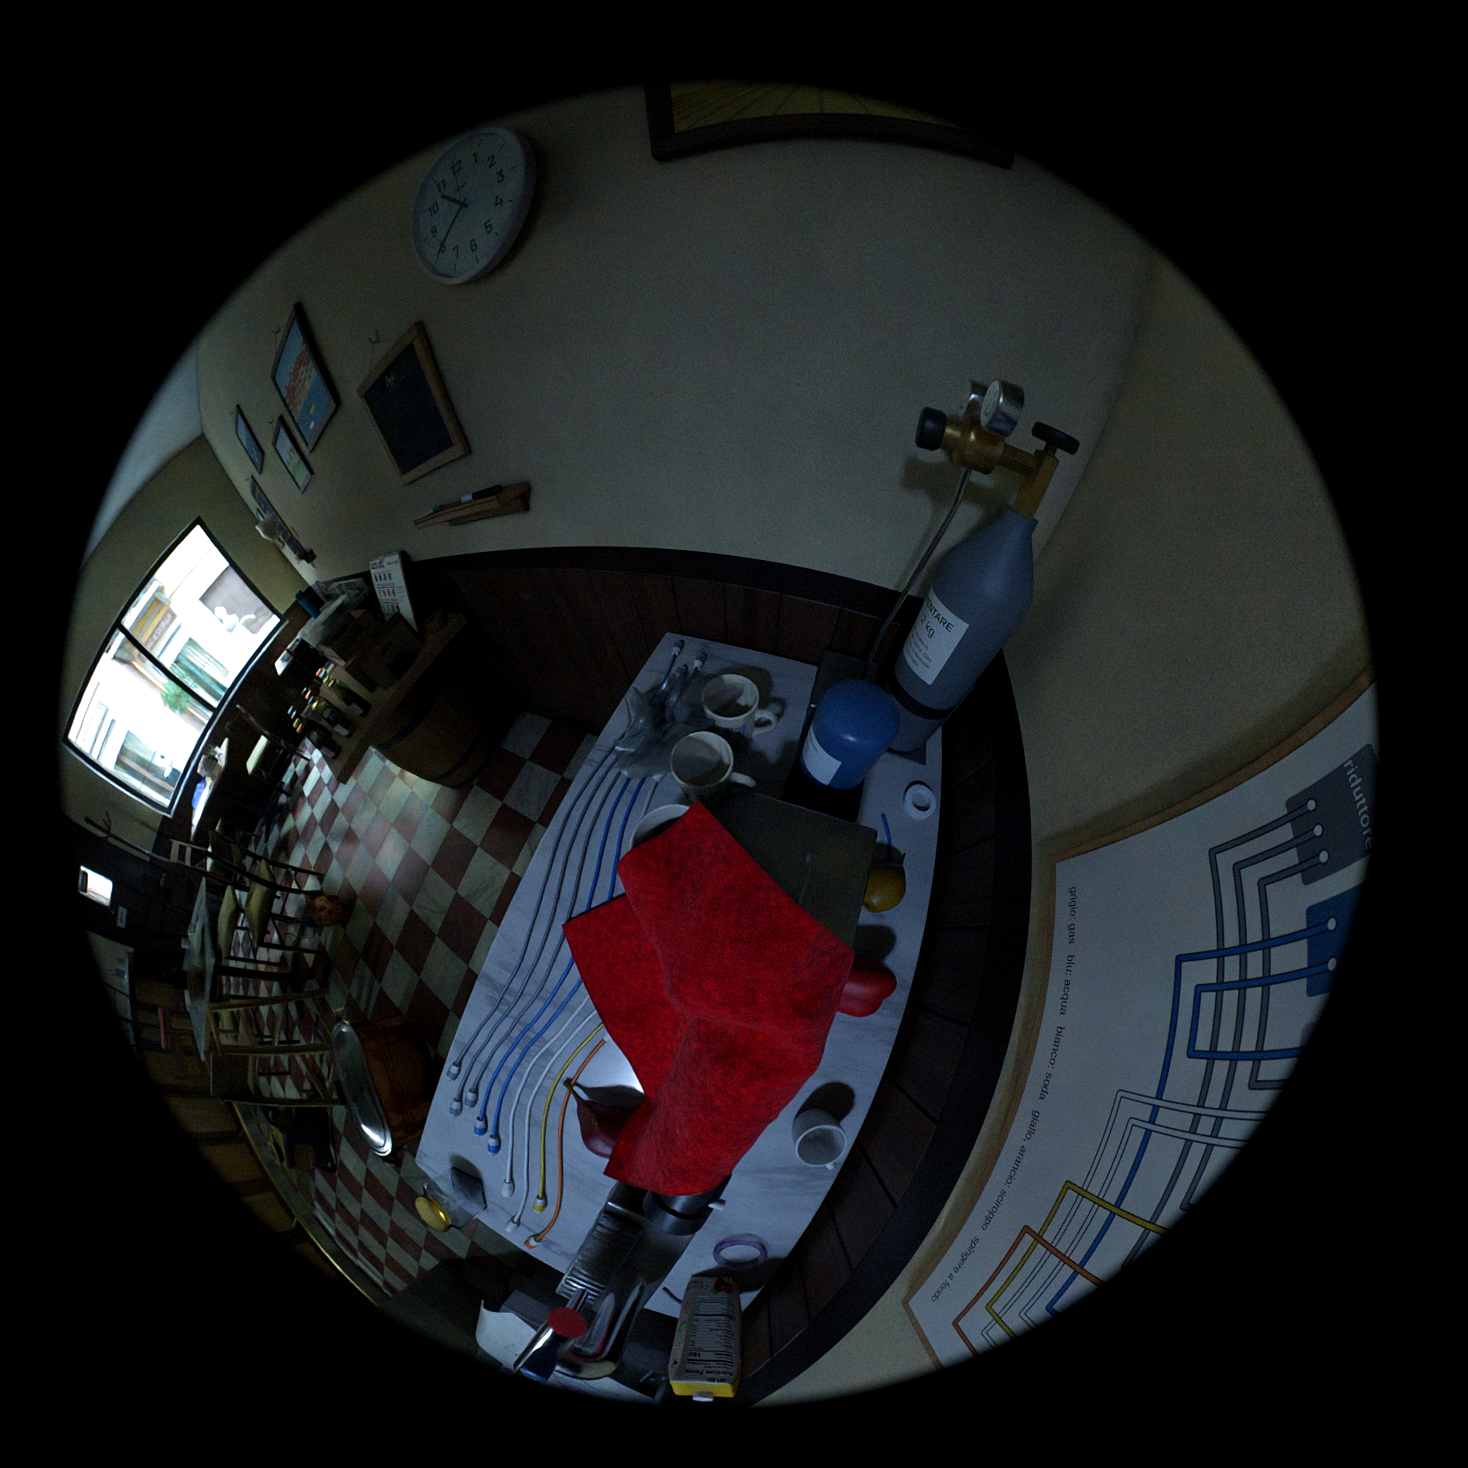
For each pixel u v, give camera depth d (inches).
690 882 10.98
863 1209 4.89
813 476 13.36
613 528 20.29
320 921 32.72
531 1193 6.28
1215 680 2.41
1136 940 3.30
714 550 19.64
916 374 7.22
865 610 19.22
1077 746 7.82
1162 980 2.11
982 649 10.82
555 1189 6.73
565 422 13.53
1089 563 7.23
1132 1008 2.50
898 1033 11.95
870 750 10.93
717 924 9.41
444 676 44.09
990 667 15.58
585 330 8.38
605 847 17.50
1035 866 8.51
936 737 19.72
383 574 31.98
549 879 16.59
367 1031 22.13
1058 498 8.09
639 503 17.98
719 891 10.13
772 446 12.66
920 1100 7.54
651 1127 7.79
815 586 19.28
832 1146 7.79
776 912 8.79
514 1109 9.28
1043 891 7.64
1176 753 3.62
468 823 52.01
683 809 13.18
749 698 19.30
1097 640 7.11
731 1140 6.18
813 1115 8.93
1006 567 8.19
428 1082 24.66
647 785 19.35
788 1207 6.46
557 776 56.28
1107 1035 2.72
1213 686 2.48
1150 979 2.43
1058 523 8.90
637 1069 11.18
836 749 11.65
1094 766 6.81
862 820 17.38
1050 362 3.77
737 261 4.92
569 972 13.92
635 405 12.18
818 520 15.43
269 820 50.87
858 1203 5.36
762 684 22.75
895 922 14.32
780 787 18.78
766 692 22.36
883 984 10.66
